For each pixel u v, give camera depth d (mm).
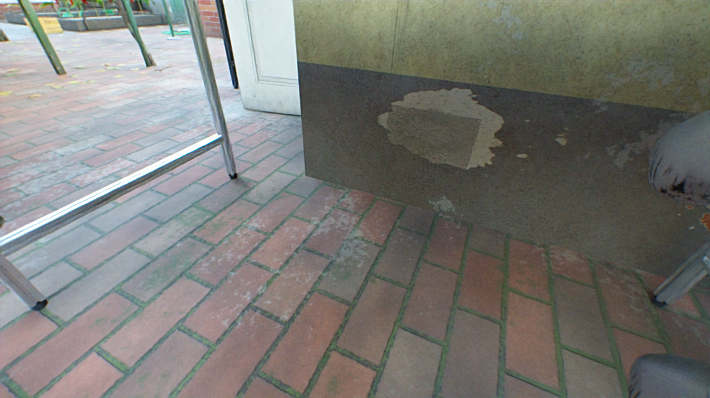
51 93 2301
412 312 806
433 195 1136
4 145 1560
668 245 877
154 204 1173
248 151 1570
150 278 878
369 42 936
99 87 2462
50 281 860
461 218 1137
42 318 765
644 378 68
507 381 668
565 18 711
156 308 797
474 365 695
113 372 664
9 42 4107
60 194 1213
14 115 1909
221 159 1490
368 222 1114
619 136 788
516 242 1044
